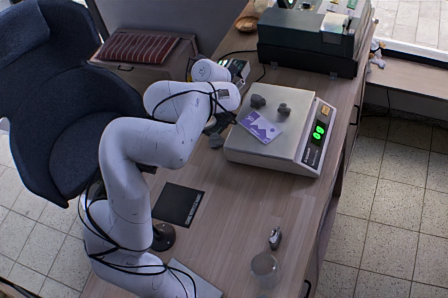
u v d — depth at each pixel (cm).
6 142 244.6
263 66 150.3
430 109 246.6
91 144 195.3
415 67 222.6
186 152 69.5
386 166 239.3
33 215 213.7
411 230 216.9
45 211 215.7
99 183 226.6
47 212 215.4
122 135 65.7
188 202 118.9
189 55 239.9
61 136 198.9
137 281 73.8
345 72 145.8
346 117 138.6
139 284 74.0
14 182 226.2
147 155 66.4
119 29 241.8
